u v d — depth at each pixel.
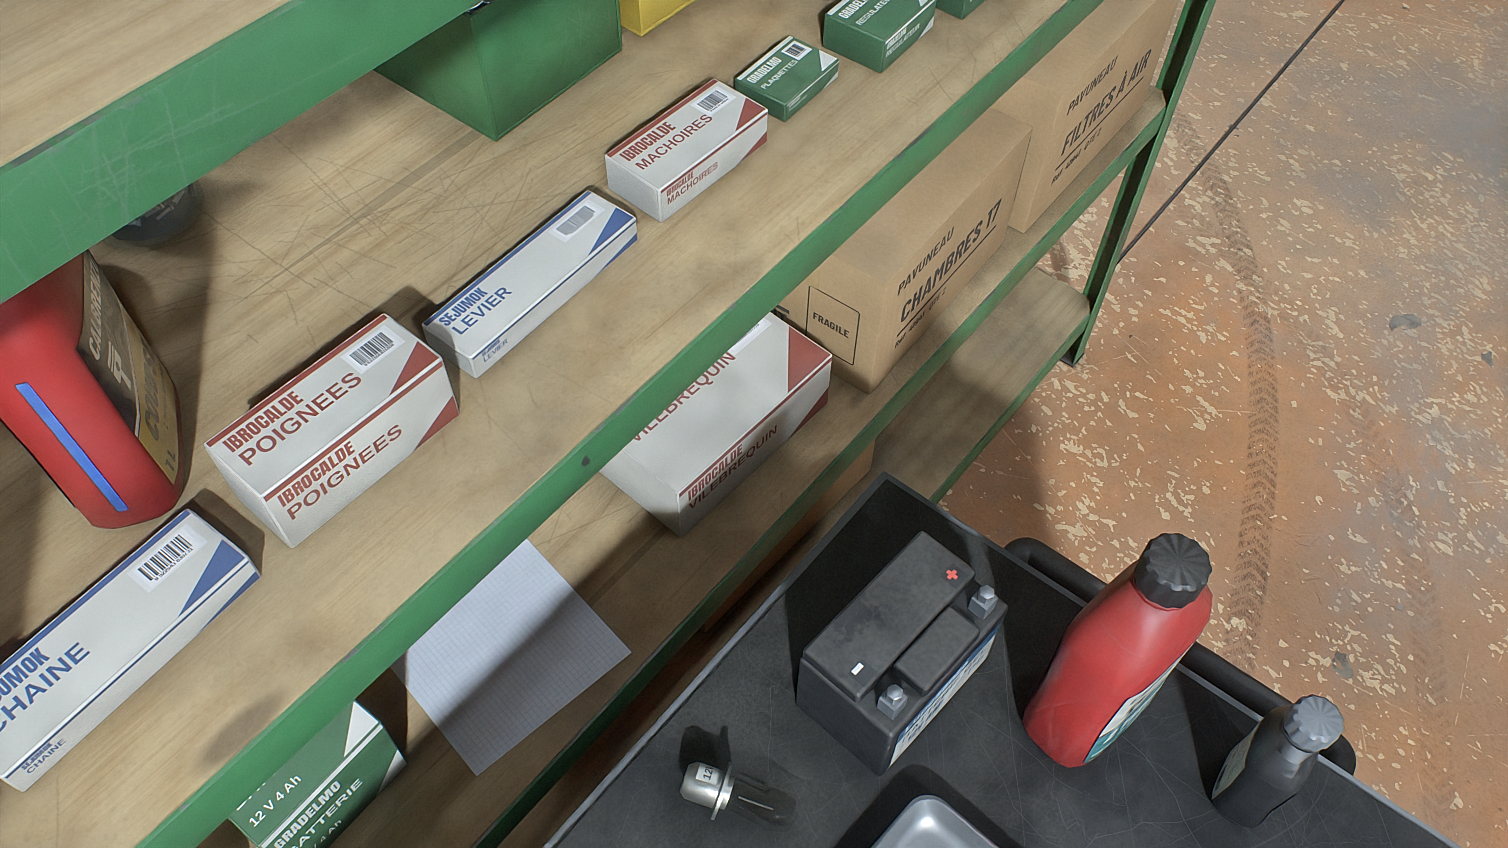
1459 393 1.891
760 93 0.898
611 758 1.394
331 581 0.668
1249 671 1.605
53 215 0.366
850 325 1.152
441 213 0.843
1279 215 2.129
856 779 0.705
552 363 0.763
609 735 1.411
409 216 0.841
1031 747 0.717
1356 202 2.151
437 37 0.841
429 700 1.015
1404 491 1.780
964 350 1.767
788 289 0.849
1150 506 1.760
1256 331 1.965
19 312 0.550
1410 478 1.794
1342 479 1.792
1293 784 0.627
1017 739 0.720
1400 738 1.550
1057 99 1.197
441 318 0.755
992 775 0.707
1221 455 1.816
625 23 0.967
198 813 0.605
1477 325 1.977
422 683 1.024
